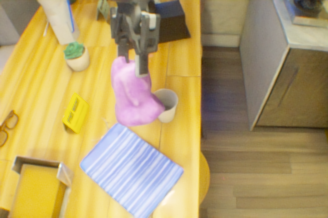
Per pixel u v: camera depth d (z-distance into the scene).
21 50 0.938
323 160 1.679
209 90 2.069
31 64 0.887
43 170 0.606
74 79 0.827
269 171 1.677
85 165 0.644
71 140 0.705
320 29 1.107
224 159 1.750
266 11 1.402
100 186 0.622
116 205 0.602
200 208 1.584
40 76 0.849
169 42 0.890
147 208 0.583
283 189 1.601
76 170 0.656
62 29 0.868
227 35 2.207
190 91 0.769
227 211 1.560
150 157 0.652
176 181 0.620
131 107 0.442
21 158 0.607
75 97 0.709
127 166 0.643
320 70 1.213
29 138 0.717
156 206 0.591
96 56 0.877
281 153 1.739
